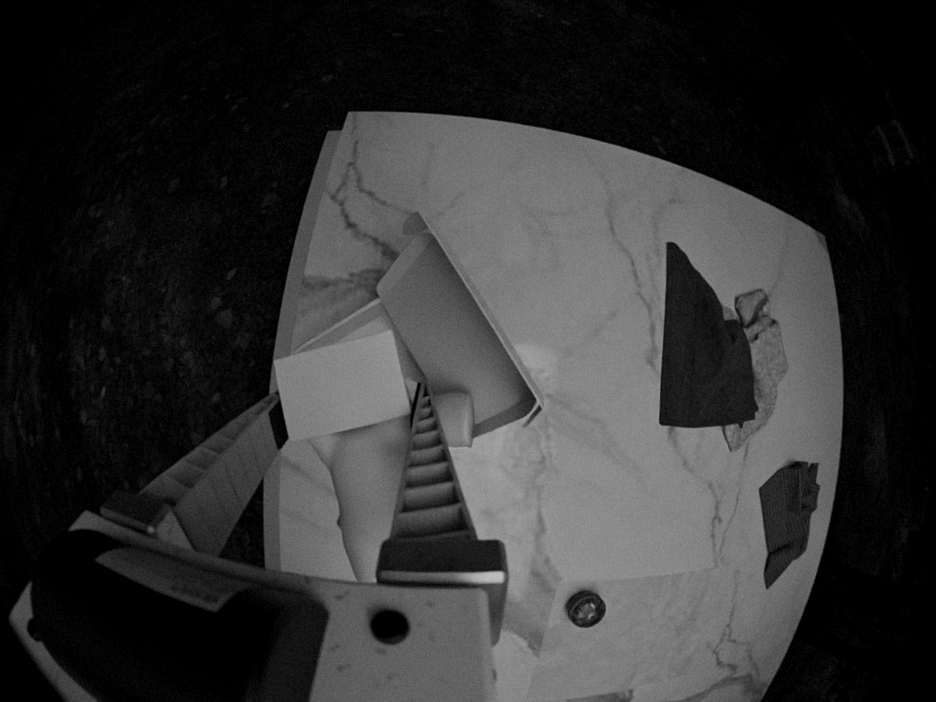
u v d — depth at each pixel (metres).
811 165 1.797
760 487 0.579
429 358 0.477
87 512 0.052
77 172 1.328
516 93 1.569
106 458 1.185
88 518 0.050
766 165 1.697
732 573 0.553
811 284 0.658
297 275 0.564
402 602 0.052
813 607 0.878
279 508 0.513
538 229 0.602
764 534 0.569
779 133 1.747
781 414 0.604
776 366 0.549
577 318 0.587
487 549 0.071
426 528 0.089
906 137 0.535
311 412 0.145
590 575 0.537
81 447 1.166
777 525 0.572
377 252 0.575
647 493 0.561
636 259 0.611
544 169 0.619
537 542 0.539
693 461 0.574
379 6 1.624
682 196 0.642
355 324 0.529
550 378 0.572
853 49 0.610
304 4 1.604
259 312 1.343
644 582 0.540
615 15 1.785
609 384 0.578
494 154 0.615
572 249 0.602
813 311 0.648
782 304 0.637
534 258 0.594
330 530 0.516
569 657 0.513
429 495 0.098
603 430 0.568
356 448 0.148
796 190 1.712
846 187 1.787
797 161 1.772
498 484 0.546
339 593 0.052
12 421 1.075
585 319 0.588
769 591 0.553
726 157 1.655
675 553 0.551
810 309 0.647
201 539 0.083
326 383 0.147
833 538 1.428
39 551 0.977
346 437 0.152
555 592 0.529
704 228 0.637
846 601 0.715
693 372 0.577
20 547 0.922
